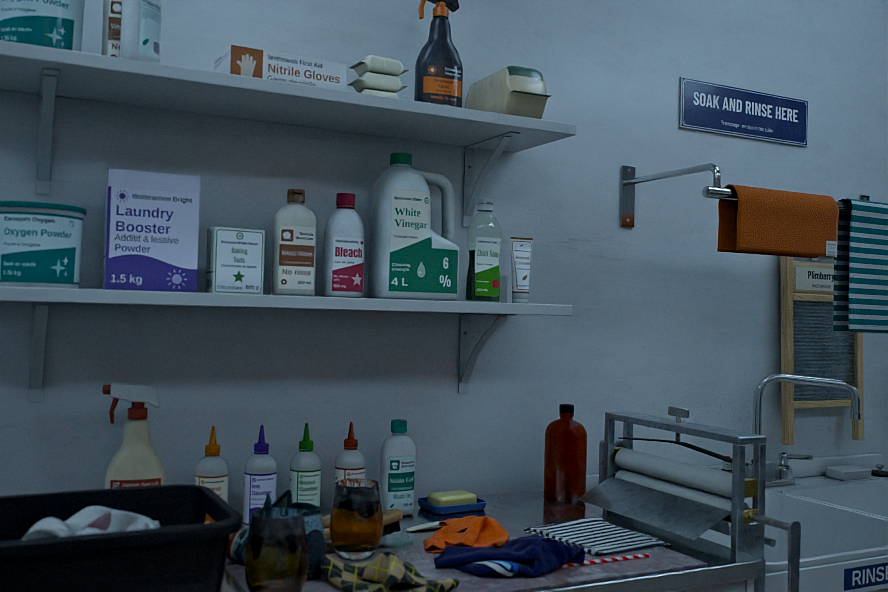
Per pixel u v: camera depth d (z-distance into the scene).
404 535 1.577
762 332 2.334
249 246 1.553
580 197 2.069
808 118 2.417
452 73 1.742
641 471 1.794
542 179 2.021
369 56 1.652
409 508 1.724
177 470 1.648
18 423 1.526
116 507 1.293
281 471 1.738
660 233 2.178
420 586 1.255
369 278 1.713
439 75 1.731
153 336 1.629
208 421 1.674
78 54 1.349
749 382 2.312
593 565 1.409
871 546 1.915
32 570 1.019
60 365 1.557
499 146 1.802
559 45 2.044
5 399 1.517
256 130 1.719
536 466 2.009
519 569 1.325
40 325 1.436
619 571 1.379
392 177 1.670
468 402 1.930
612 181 2.111
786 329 2.315
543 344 2.020
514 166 1.987
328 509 1.765
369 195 1.826
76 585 1.044
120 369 1.603
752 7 2.323
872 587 1.626
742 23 2.307
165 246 1.489
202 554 1.111
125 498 1.301
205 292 1.559
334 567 1.290
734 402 2.288
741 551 1.538
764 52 2.342
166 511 1.325
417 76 1.736
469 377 1.914
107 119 1.594
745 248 1.859
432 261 1.677
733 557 1.489
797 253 1.929
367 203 1.824
